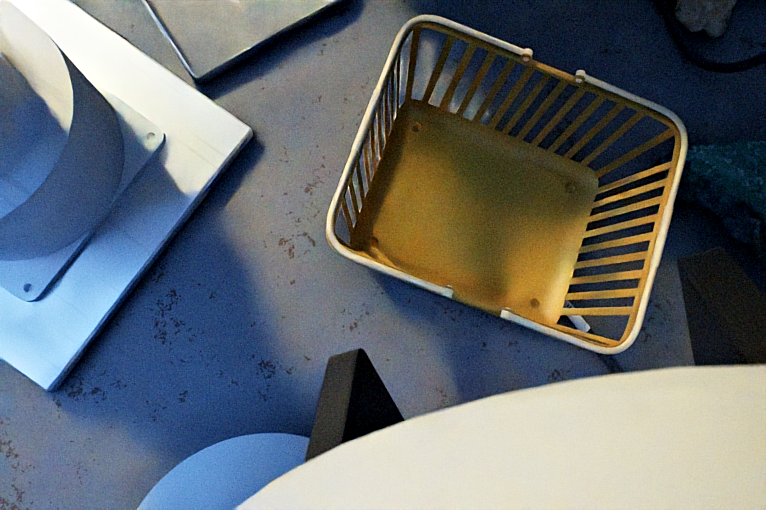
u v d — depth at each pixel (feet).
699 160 1.159
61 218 0.934
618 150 1.230
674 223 1.217
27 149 0.827
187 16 1.171
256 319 1.101
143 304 1.085
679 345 1.177
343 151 1.169
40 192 0.833
